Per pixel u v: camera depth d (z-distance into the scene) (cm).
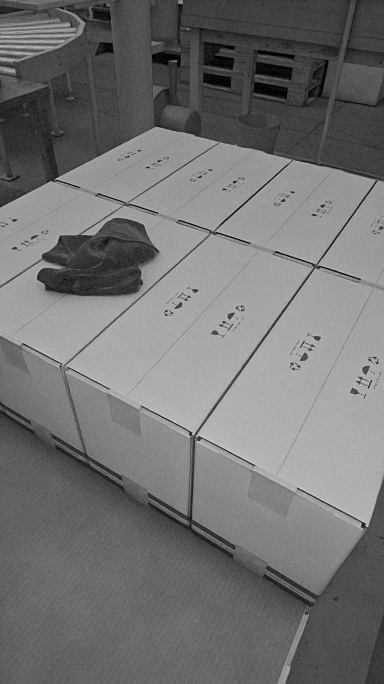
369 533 109.7
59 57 186.6
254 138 228.3
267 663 57.0
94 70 439.1
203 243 79.4
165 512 68.8
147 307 66.5
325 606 98.1
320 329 63.6
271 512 51.1
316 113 357.5
